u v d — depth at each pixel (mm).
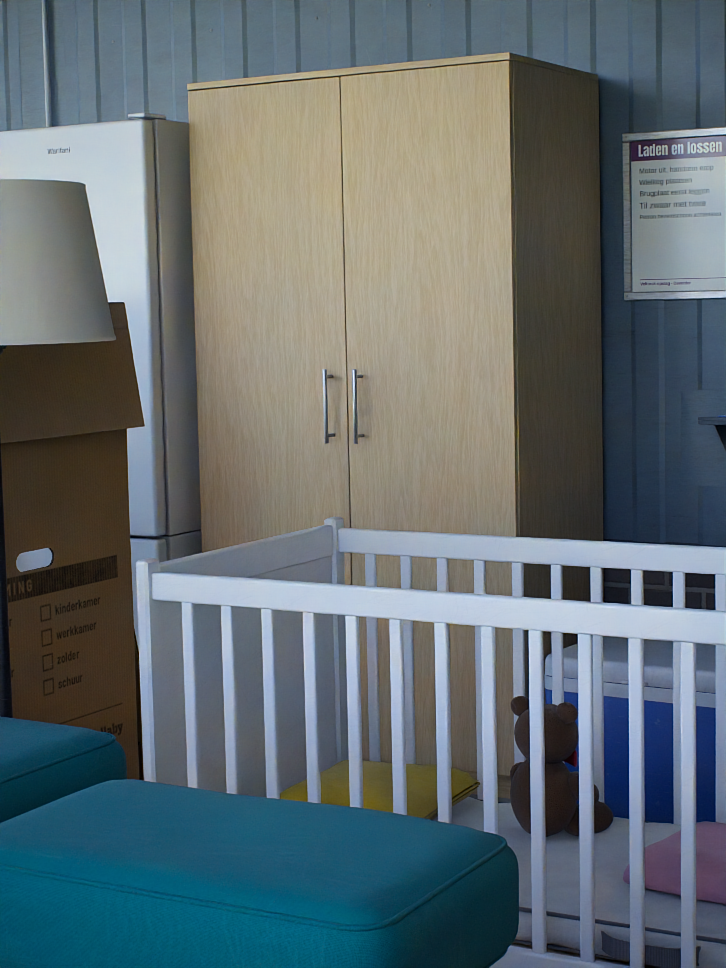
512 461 4626
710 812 4369
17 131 5143
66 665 3443
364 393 4828
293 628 3479
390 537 3533
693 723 2598
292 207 4884
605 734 4503
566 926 2783
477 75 4569
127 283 4996
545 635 4818
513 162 4565
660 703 4410
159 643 3090
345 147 4783
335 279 4838
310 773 2941
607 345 5115
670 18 4926
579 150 4917
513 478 4630
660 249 5002
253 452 5026
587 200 4975
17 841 1848
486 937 1795
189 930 1689
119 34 5864
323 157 4820
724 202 4897
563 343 4862
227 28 5645
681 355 5007
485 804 2782
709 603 5038
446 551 3473
